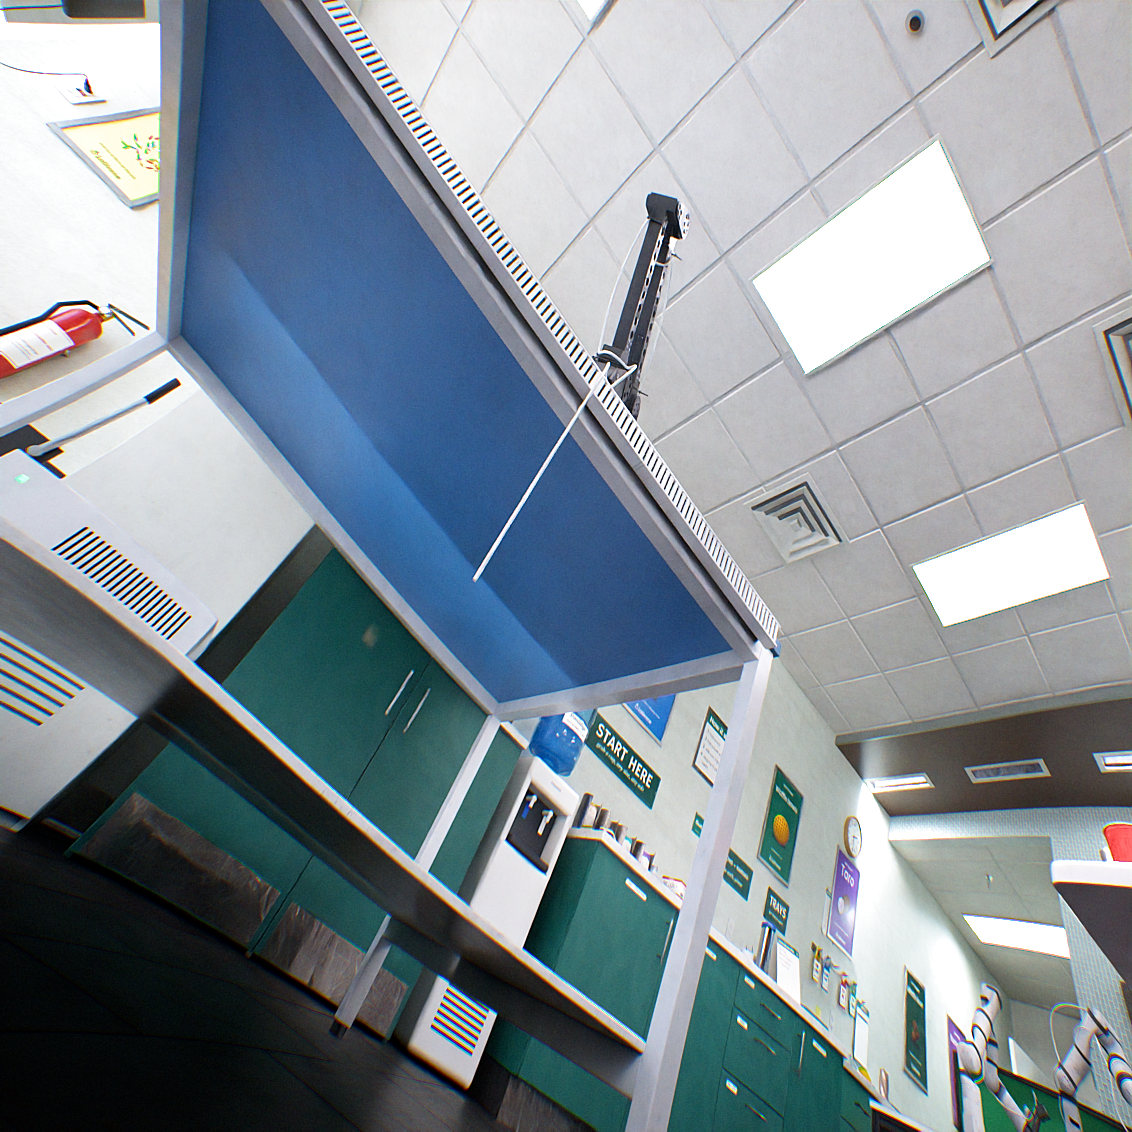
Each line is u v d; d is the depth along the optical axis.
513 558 1.367
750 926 3.614
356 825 0.573
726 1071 2.640
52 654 1.047
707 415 3.703
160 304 1.368
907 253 2.682
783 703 4.637
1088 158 2.181
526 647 1.598
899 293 2.801
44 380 1.883
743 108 2.646
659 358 3.613
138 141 2.289
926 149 2.409
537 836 2.408
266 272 1.179
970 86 2.223
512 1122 1.841
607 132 2.962
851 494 3.589
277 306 1.230
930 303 2.780
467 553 1.448
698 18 2.500
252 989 1.204
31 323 1.827
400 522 1.516
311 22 0.778
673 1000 0.751
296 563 2.312
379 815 1.841
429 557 1.552
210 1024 0.848
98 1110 0.519
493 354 1.028
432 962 1.198
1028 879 4.736
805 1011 2.957
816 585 4.133
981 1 2.048
